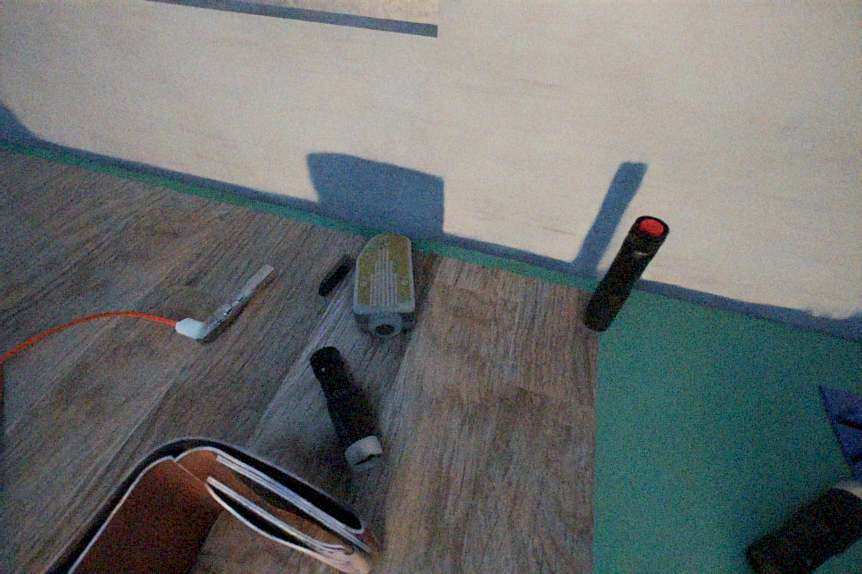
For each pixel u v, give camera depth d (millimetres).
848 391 325
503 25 291
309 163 448
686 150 312
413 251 431
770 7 240
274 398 318
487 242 447
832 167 289
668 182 334
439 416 310
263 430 301
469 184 399
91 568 171
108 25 402
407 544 254
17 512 263
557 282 405
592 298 334
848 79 252
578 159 345
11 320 365
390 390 324
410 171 411
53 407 311
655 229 267
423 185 419
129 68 433
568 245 414
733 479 283
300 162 451
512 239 433
